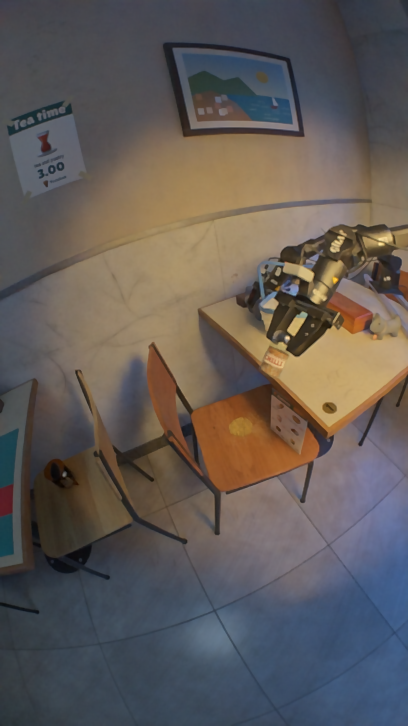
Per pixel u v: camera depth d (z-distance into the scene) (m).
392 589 0.605
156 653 0.599
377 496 0.956
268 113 0.645
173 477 1.280
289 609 0.688
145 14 0.258
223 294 1.064
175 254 0.884
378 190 0.992
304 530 0.942
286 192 0.895
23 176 0.512
